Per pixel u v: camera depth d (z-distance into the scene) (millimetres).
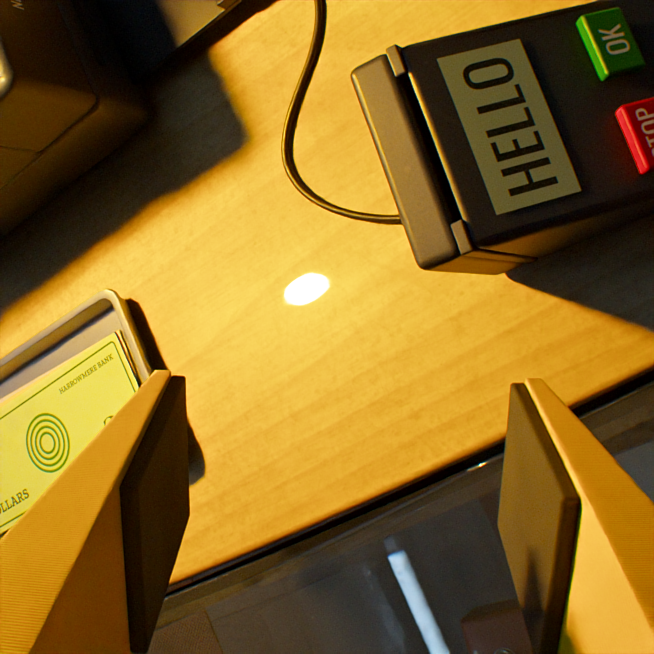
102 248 532
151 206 514
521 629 595
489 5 409
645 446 1010
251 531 470
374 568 1439
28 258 566
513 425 117
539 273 394
